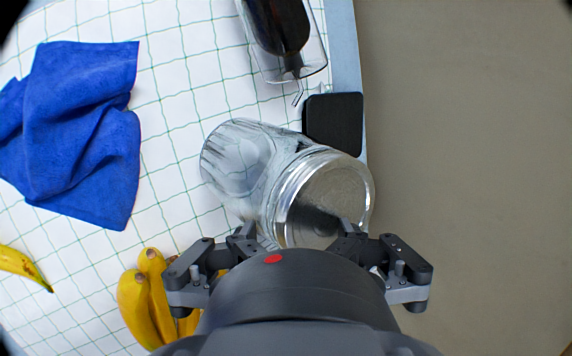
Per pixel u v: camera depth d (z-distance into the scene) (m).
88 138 0.215
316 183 0.209
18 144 0.182
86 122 0.215
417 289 0.136
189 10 0.257
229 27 0.290
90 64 0.206
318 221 0.222
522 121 0.265
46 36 0.173
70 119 0.208
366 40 0.412
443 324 0.500
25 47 0.161
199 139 0.320
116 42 0.223
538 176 0.269
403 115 0.420
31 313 0.235
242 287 0.085
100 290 0.296
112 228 0.280
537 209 0.282
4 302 0.205
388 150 0.475
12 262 0.194
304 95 0.380
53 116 0.180
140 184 0.295
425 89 0.368
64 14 0.176
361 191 0.240
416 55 0.354
